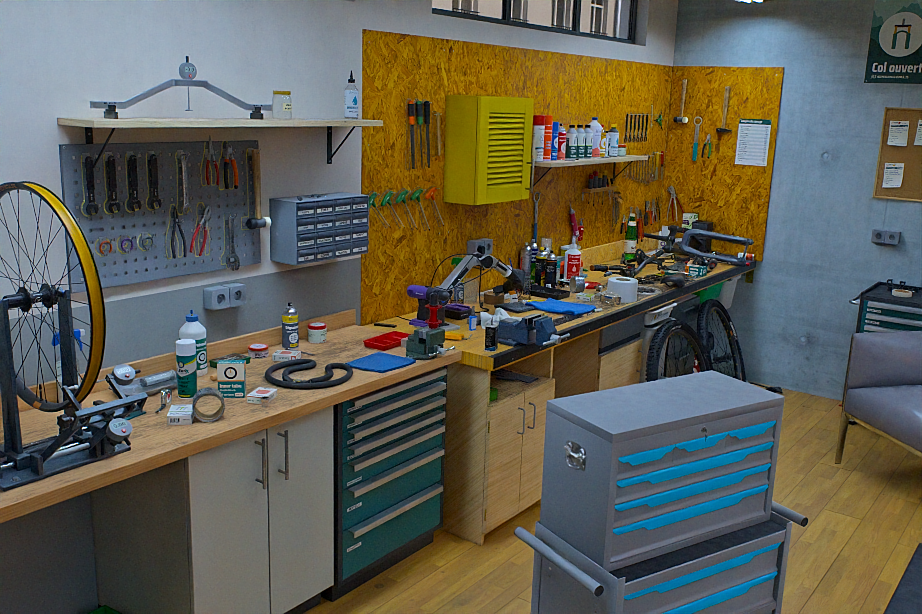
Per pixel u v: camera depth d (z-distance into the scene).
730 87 5.832
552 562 2.174
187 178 3.038
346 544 3.224
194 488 2.614
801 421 5.350
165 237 3.006
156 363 3.055
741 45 5.759
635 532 2.176
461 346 3.644
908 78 5.214
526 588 3.416
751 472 2.356
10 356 2.220
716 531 2.332
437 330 3.367
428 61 3.980
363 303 3.894
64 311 2.337
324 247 3.429
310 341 3.543
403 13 3.799
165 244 3.029
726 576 2.312
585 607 2.194
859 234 5.522
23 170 2.596
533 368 4.015
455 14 4.210
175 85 2.825
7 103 2.528
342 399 2.993
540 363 3.988
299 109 3.415
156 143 2.919
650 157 6.003
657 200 6.208
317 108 3.489
